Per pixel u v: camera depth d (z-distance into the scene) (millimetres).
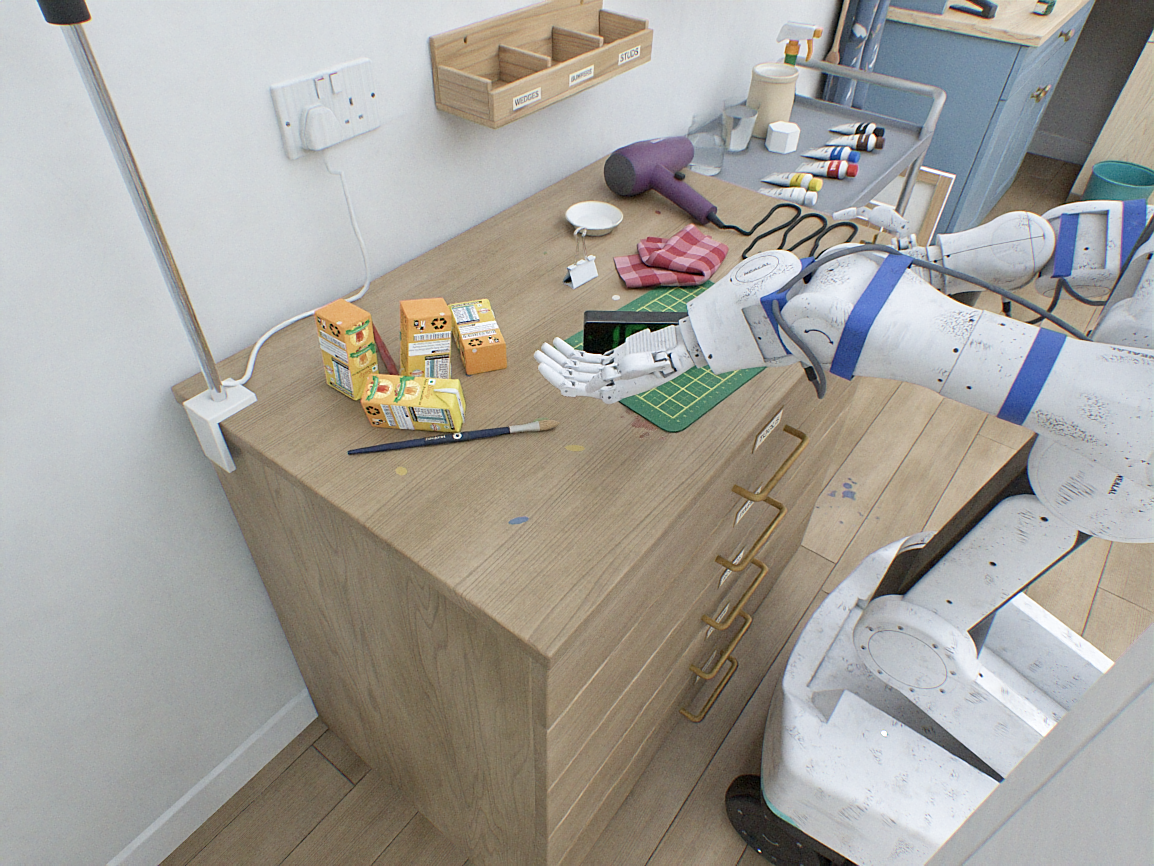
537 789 922
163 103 805
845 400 1390
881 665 1122
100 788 1157
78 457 898
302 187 980
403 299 1079
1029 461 818
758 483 1106
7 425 821
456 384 847
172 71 799
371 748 1361
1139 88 2863
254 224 948
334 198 1027
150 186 830
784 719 1153
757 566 1279
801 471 1345
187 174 856
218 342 980
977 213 2790
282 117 908
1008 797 230
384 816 1386
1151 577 1830
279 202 963
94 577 987
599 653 831
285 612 1219
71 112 743
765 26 1808
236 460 953
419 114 1082
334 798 1407
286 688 1419
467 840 1276
